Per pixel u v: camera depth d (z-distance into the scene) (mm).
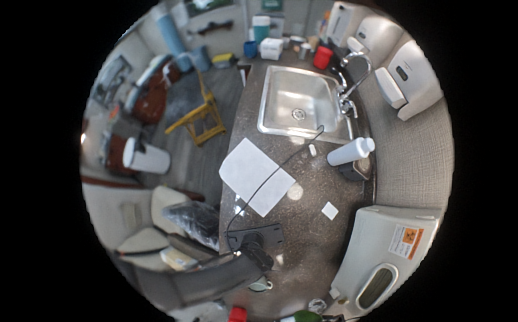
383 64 147
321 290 193
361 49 158
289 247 267
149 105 1066
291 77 461
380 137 253
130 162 562
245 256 149
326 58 361
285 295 198
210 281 63
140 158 699
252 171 323
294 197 306
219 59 1449
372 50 131
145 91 875
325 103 434
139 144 648
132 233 297
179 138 1326
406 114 112
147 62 789
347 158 233
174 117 689
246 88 398
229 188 311
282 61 451
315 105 532
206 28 762
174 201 690
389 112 196
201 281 56
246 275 103
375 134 278
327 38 372
